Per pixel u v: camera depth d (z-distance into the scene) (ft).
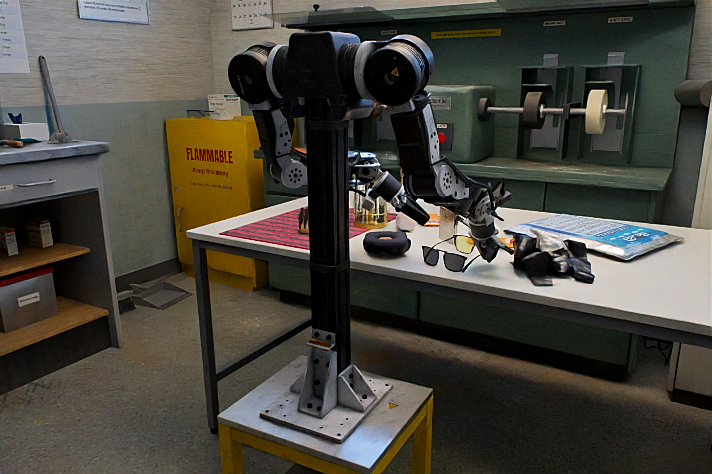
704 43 7.452
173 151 10.843
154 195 11.039
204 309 5.983
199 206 10.827
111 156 10.128
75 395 7.207
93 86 9.658
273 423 3.885
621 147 7.914
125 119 10.270
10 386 7.301
